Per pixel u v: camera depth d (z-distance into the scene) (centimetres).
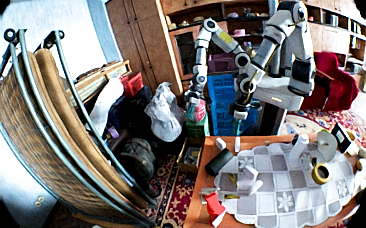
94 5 131.1
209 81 104.6
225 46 59.5
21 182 42.6
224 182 50.5
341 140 31.5
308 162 36.2
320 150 39.4
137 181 111.0
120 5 132.9
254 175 43.2
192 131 122.0
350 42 65.9
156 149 131.3
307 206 23.8
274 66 55.1
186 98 58.5
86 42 147.4
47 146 32.7
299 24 20.9
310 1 71.8
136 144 105.5
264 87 50.9
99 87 140.1
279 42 25.9
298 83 39.8
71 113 39.3
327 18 76.0
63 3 86.7
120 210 48.0
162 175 112.6
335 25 70.1
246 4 136.4
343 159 26.4
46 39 27.7
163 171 116.6
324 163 33.3
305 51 26.9
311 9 89.6
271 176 44.2
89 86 124.6
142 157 98.1
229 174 53.3
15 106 23.5
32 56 20.5
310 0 70.8
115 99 127.7
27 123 26.8
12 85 19.2
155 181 107.8
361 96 77.1
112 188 50.0
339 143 32.9
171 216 75.5
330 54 92.1
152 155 116.2
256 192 40.8
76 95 40.6
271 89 47.9
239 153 61.4
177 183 102.0
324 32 87.1
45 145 32.6
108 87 120.4
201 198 46.6
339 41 77.7
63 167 38.7
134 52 177.8
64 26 102.7
